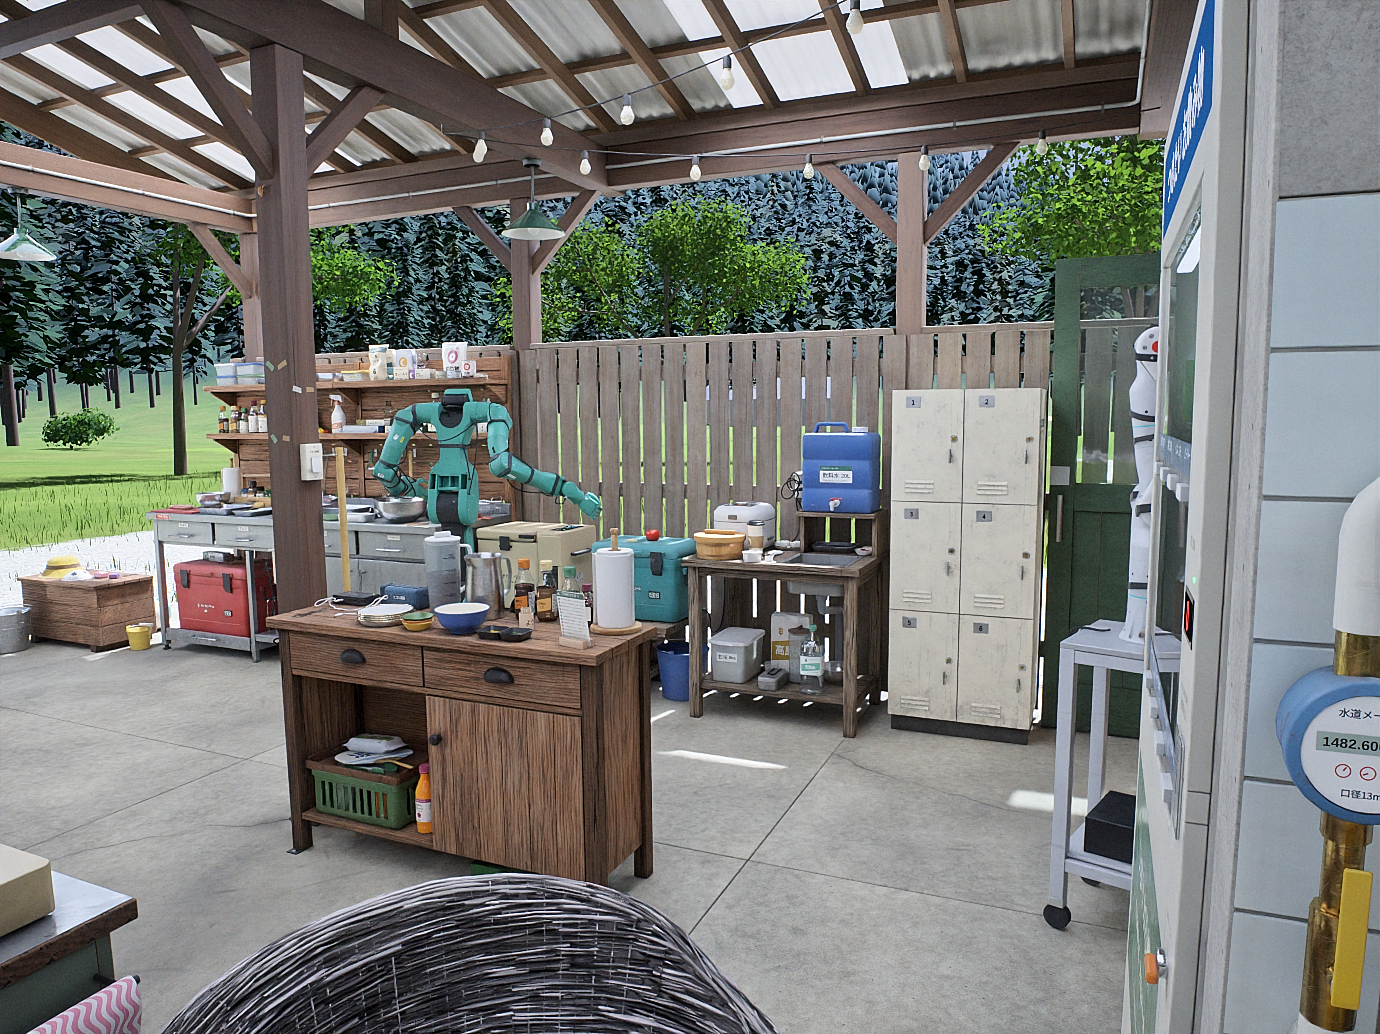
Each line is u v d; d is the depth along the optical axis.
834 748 3.910
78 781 3.576
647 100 4.765
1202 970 0.811
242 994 1.046
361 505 5.434
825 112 4.389
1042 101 4.012
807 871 2.862
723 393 4.727
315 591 3.157
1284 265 0.607
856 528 4.524
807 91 4.546
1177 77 3.274
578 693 2.507
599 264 27.548
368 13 3.376
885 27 4.011
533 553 4.717
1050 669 4.076
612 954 1.276
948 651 3.967
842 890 2.740
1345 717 0.559
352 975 1.147
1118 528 3.907
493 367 5.211
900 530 3.996
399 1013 1.191
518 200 5.111
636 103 4.808
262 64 2.932
